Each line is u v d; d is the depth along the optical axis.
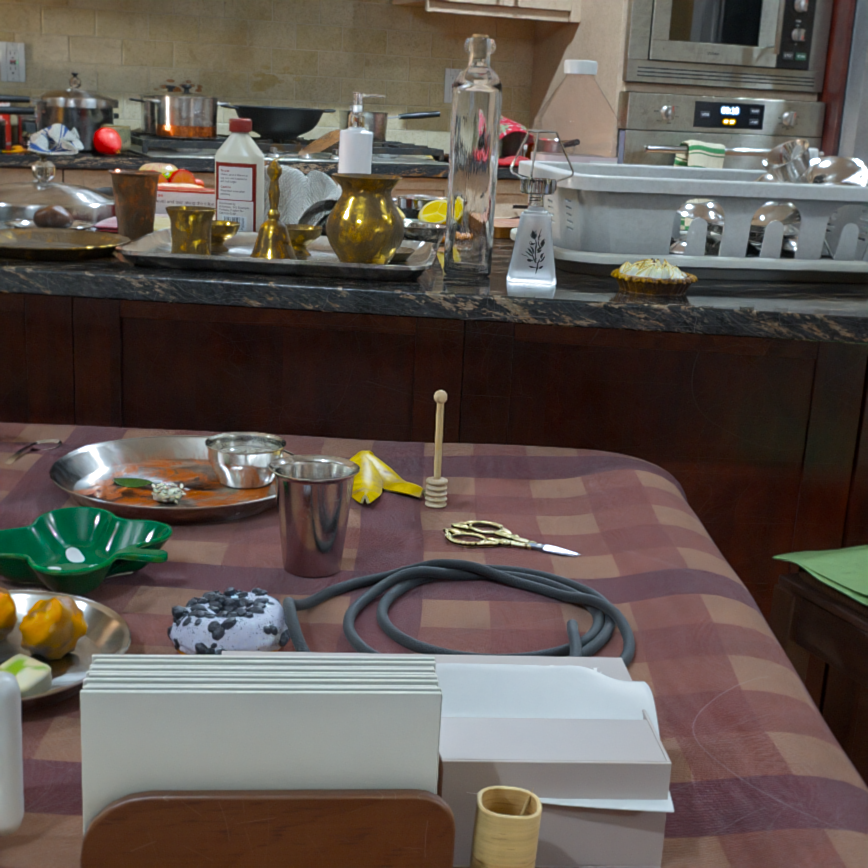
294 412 1.747
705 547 1.115
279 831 0.555
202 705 0.547
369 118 4.129
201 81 4.142
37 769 0.725
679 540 1.117
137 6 4.009
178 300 1.449
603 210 1.614
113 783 0.553
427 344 1.704
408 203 2.101
